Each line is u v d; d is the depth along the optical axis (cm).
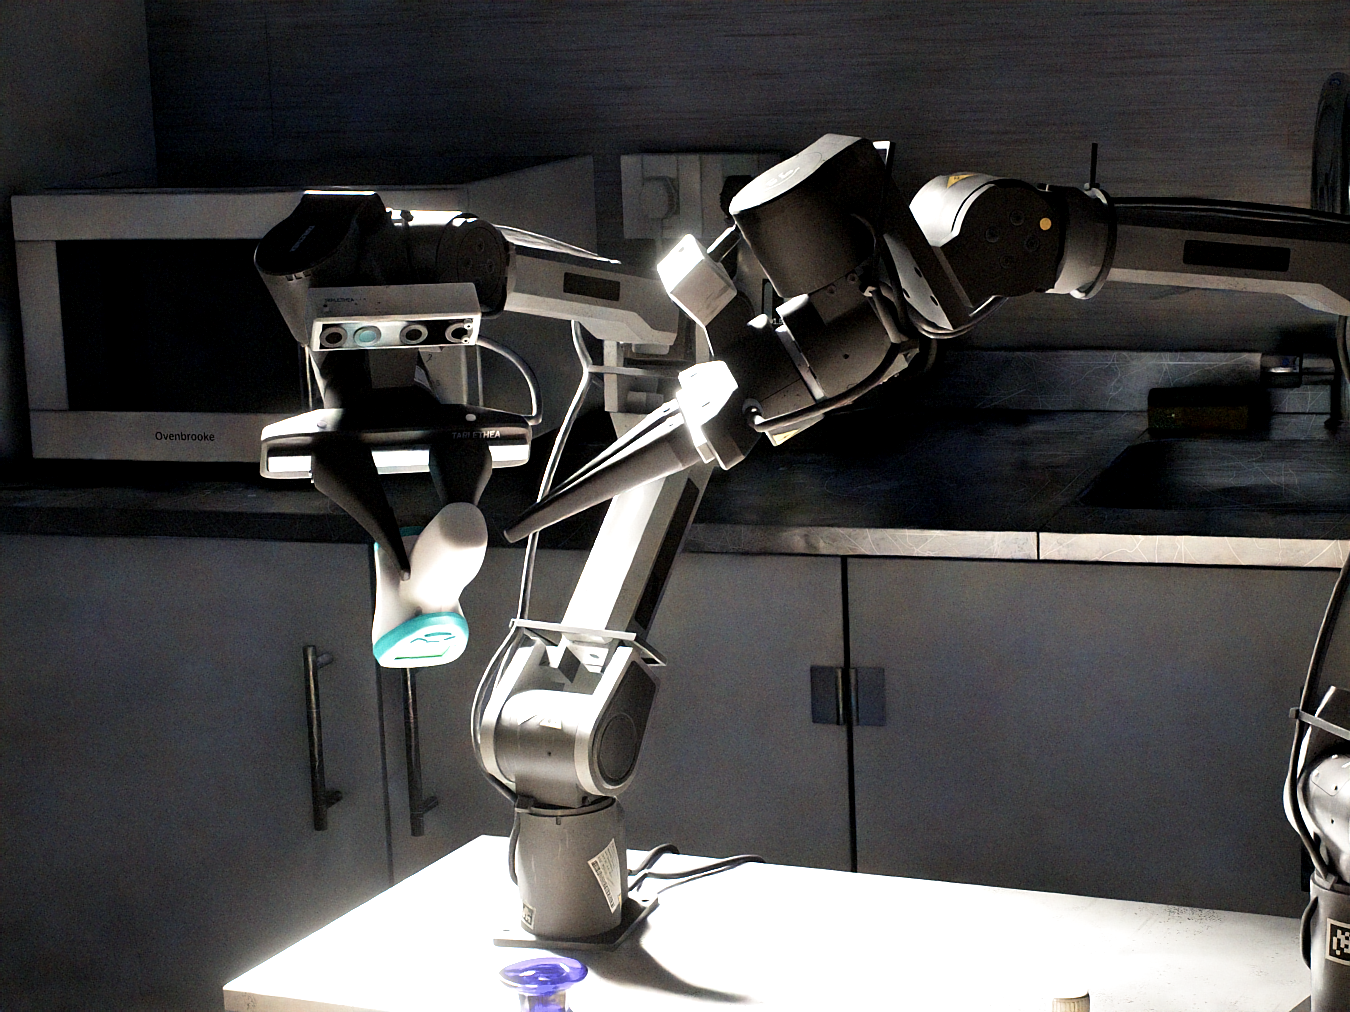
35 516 280.1
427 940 192.5
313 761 272.9
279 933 282.6
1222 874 252.2
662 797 267.3
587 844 189.5
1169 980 179.8
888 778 260.1
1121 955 184.3
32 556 283.3
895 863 261.4
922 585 255.8
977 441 292.1
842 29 309.4
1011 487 268.6
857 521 256.7
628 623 192.3
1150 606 249.8
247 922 283.4
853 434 291.4
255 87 331.7
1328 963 169.5
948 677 256.6
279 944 282.8
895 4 307.1
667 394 320.8
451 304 163.4
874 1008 177.3
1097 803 254.5
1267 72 296.6
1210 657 249.0
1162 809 252.8
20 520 280.7
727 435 149.0
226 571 277.0
